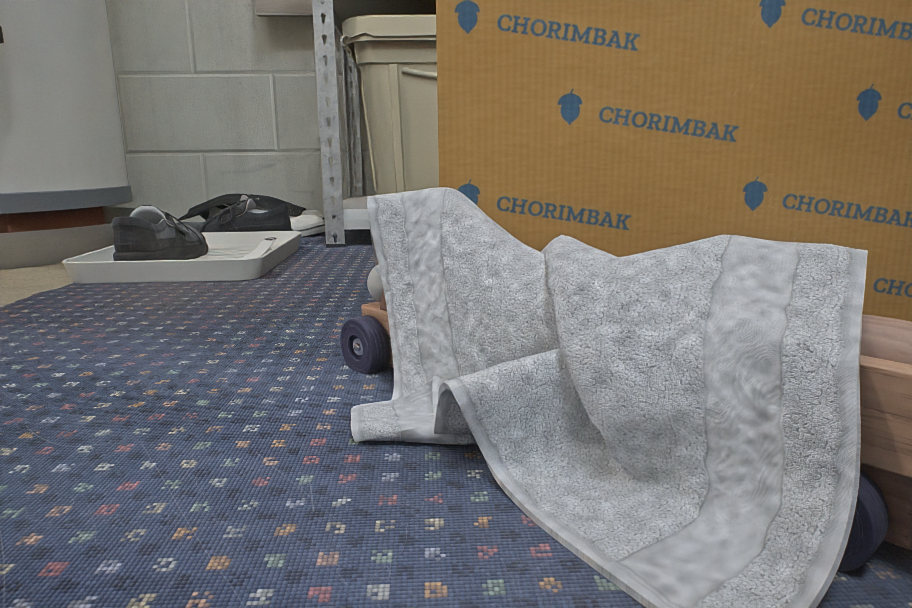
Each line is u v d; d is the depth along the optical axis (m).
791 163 0.625
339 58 1.662
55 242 1.150
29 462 0.393
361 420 0.419
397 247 0.503
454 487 0.358
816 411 0.277
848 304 0.298
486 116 0.626
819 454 0.275
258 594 0.272
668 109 0.618
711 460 0.313
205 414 0.464
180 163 1.702
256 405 0.479
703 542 0.296
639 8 0.598
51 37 1.164
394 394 0.478
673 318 0.331
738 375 0.304
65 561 0.296
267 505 0.342
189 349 0.621
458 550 0.301
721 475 0.309
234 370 0.558
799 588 0.256
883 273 0.645
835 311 0.298
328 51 1.217
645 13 0.599
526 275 0.415
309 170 1.721
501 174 0.638
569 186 0.638
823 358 0.279
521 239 0.651
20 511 0.339
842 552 0.258
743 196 0.633
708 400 0.310
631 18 0.601
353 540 0.310
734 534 0.294
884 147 0.618
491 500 0.344
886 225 0.635
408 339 0.484
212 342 0.643
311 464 0.387
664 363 0.323
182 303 0.817
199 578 0.283
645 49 0.606
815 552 0.263
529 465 0.359
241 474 0.375
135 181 1.707
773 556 0.273
